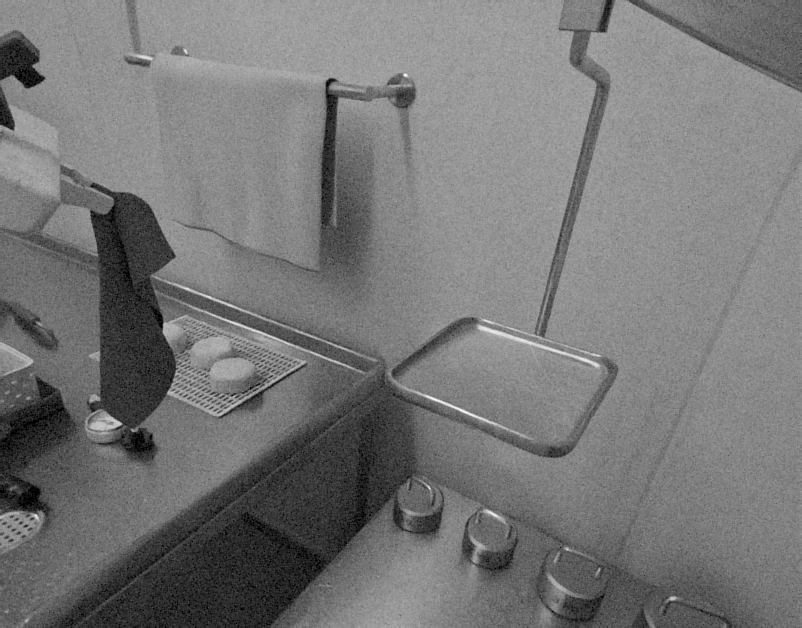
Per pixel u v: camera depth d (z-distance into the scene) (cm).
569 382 46.7
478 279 85.9
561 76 68.1
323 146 82.1
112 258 51.2
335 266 100.4
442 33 73.4
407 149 83.0
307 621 77.4
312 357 102.5
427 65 76.2
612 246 73.3
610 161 69.2
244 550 137.9
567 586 78.7
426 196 84.6
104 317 52.4
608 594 84.4
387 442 113.1
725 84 60.3
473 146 77.5
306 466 131.7
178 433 81.7
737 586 85.0
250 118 82.3
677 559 88.5
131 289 53.0
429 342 49.3
